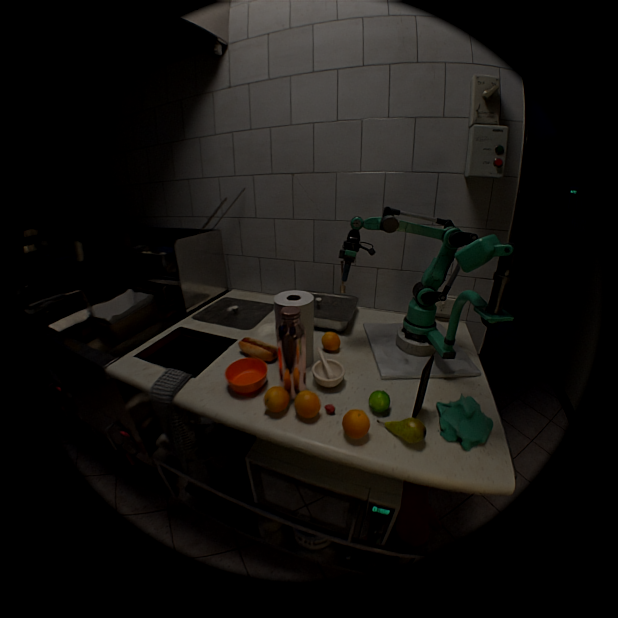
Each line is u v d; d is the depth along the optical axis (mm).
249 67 1041
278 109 1068
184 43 1075
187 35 1024
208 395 720
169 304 1326
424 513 765
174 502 1166
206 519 1103
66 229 1896
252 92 1077
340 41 894
